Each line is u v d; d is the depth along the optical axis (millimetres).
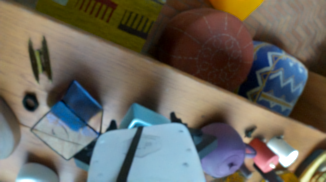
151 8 591
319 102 1084
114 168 125
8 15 206
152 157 137
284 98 934
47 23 233
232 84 821
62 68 261
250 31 1111
